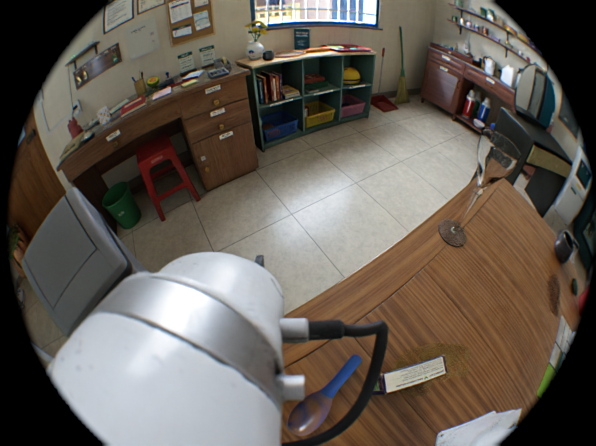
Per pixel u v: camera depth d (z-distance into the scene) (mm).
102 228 501
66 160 734
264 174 1685
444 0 1492
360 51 1623
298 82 1615
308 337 94
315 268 1229
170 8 847
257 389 51
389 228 1375
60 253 377
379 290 362
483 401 212
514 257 378
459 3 1269
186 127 1148
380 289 363
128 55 938
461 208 467
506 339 274
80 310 397
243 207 1496
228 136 1349
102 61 812
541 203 1369
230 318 64
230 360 51
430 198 1527
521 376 212
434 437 196
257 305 90
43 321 825
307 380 281
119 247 567
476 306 326
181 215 1469
